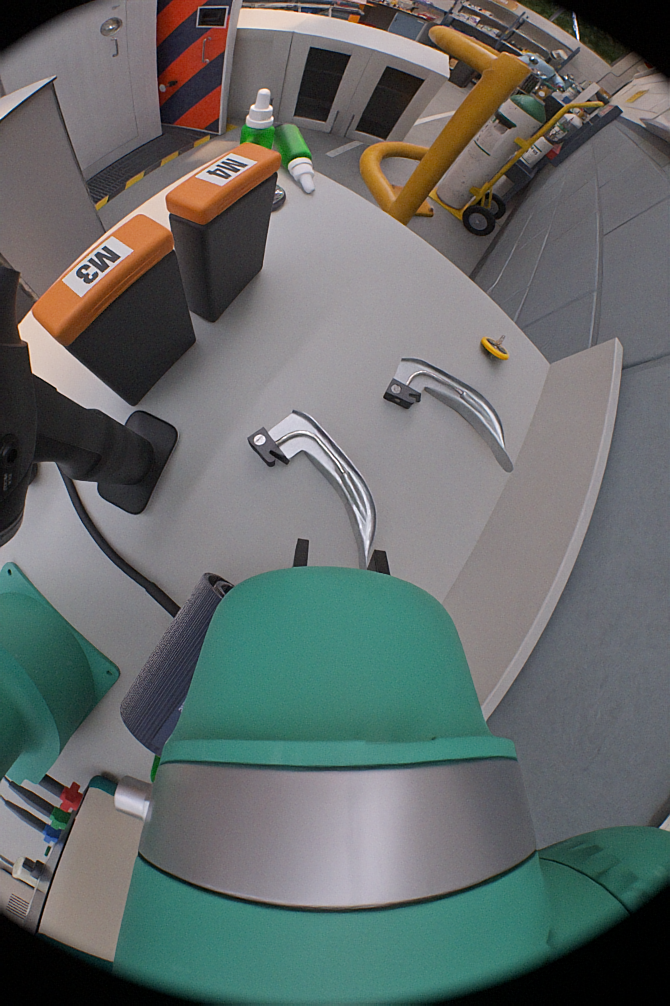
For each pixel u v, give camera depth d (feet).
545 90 1.324
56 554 0.626
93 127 2.060
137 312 0.436
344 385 0.810
